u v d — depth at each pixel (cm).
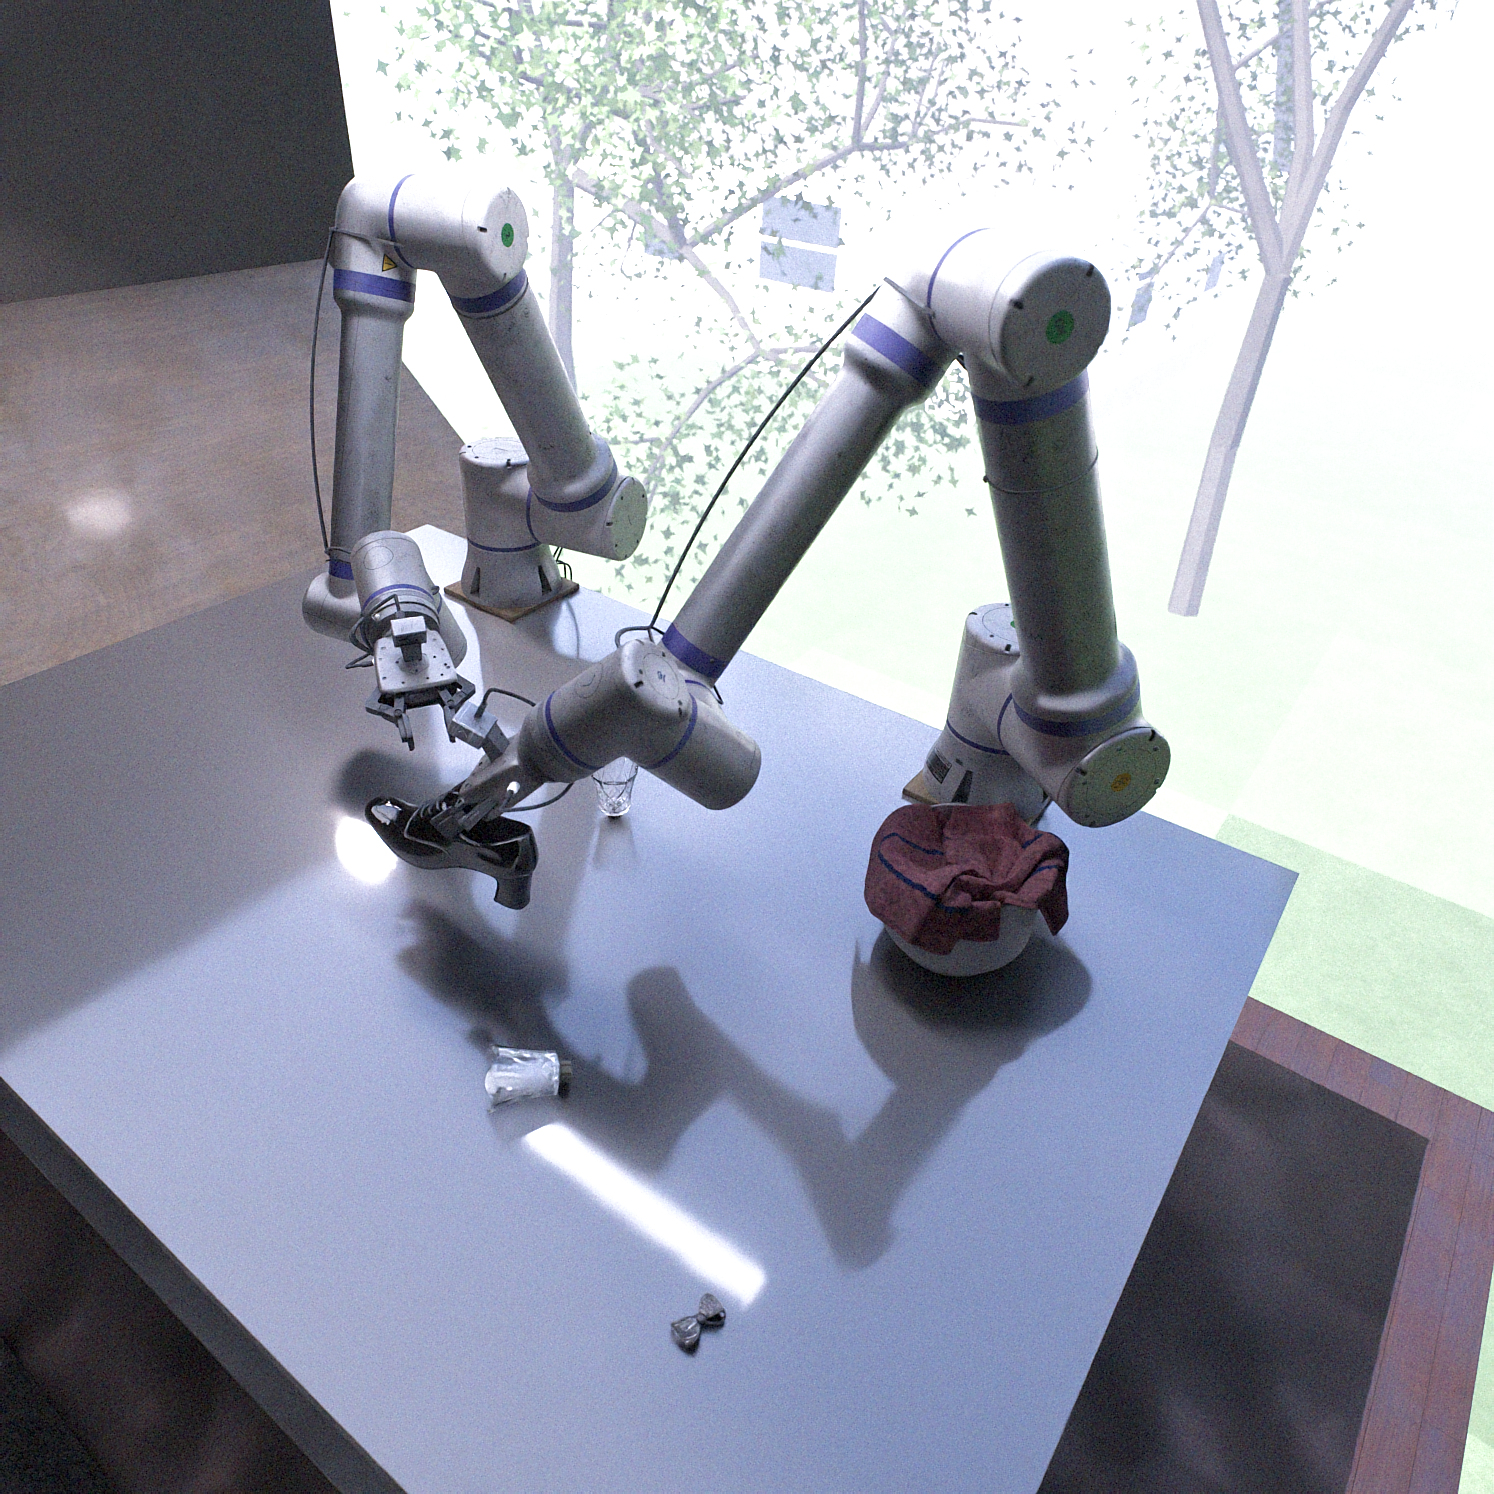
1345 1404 171.6
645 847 153.9
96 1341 169.8
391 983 130.5
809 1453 90.4
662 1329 98.2
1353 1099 221.2
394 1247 103.3
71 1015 124.1
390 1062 121.0
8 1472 144.7
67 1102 114.6
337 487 158.3
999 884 125.3
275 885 143.6
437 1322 97.7
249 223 283.8
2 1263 179.2
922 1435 92.0
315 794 160.1
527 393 165.4
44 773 160.9
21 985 127.4
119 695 179.2
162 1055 120.2
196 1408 162.6
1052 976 137.1
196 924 137.0
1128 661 131.2
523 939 137.7
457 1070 120.5
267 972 131.0
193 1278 101.4
